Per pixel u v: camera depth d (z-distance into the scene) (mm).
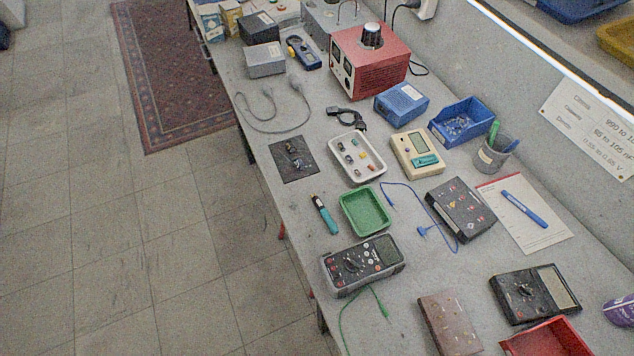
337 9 1255
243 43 1271
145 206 1778
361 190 880
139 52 2511
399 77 1076
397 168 942
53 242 1666
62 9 2842
